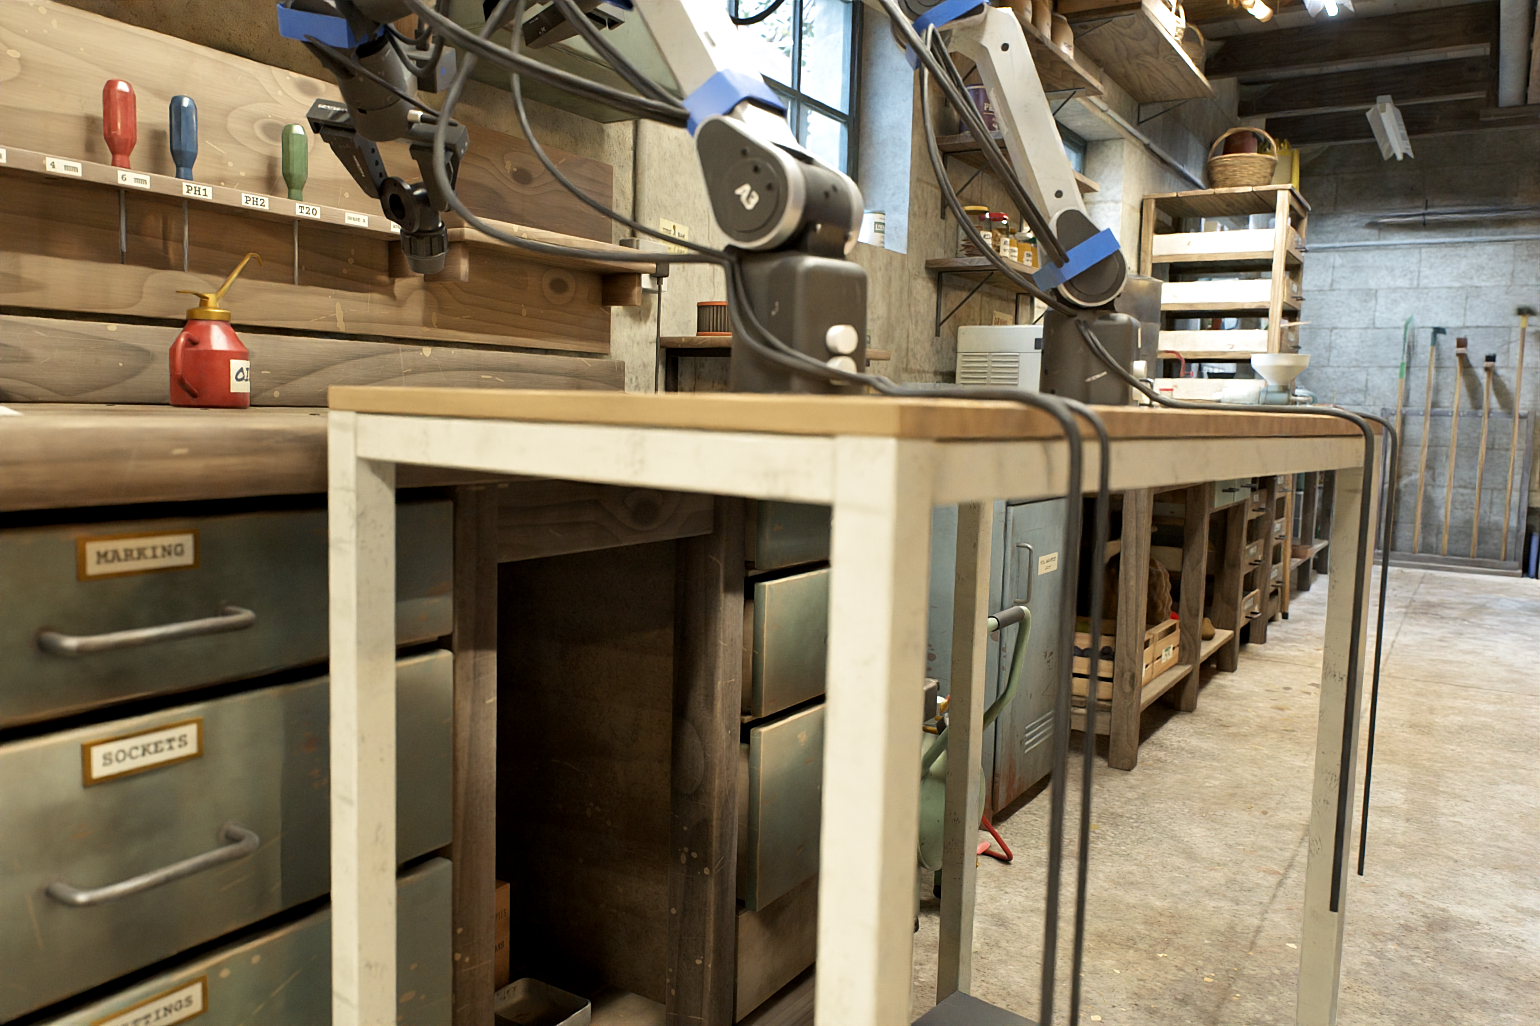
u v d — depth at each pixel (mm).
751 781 1330
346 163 1127
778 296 712
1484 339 7187
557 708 1460
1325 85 6175
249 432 716
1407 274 7384
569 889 1470
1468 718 3561
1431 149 7270
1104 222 4685
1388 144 6535
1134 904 2140
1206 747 3168
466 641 944
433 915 913
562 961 1484
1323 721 1119
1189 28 5370
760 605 1308
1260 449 829
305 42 959
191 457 686
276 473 734
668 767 1372
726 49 753
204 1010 748
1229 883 2249
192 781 731
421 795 893
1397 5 5143
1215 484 3510
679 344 2122
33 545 640
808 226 719
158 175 1255
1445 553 7134
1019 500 2437
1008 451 545
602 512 1093
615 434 578
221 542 736
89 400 1269
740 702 1306
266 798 777
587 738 1437
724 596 1262
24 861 649
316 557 796
